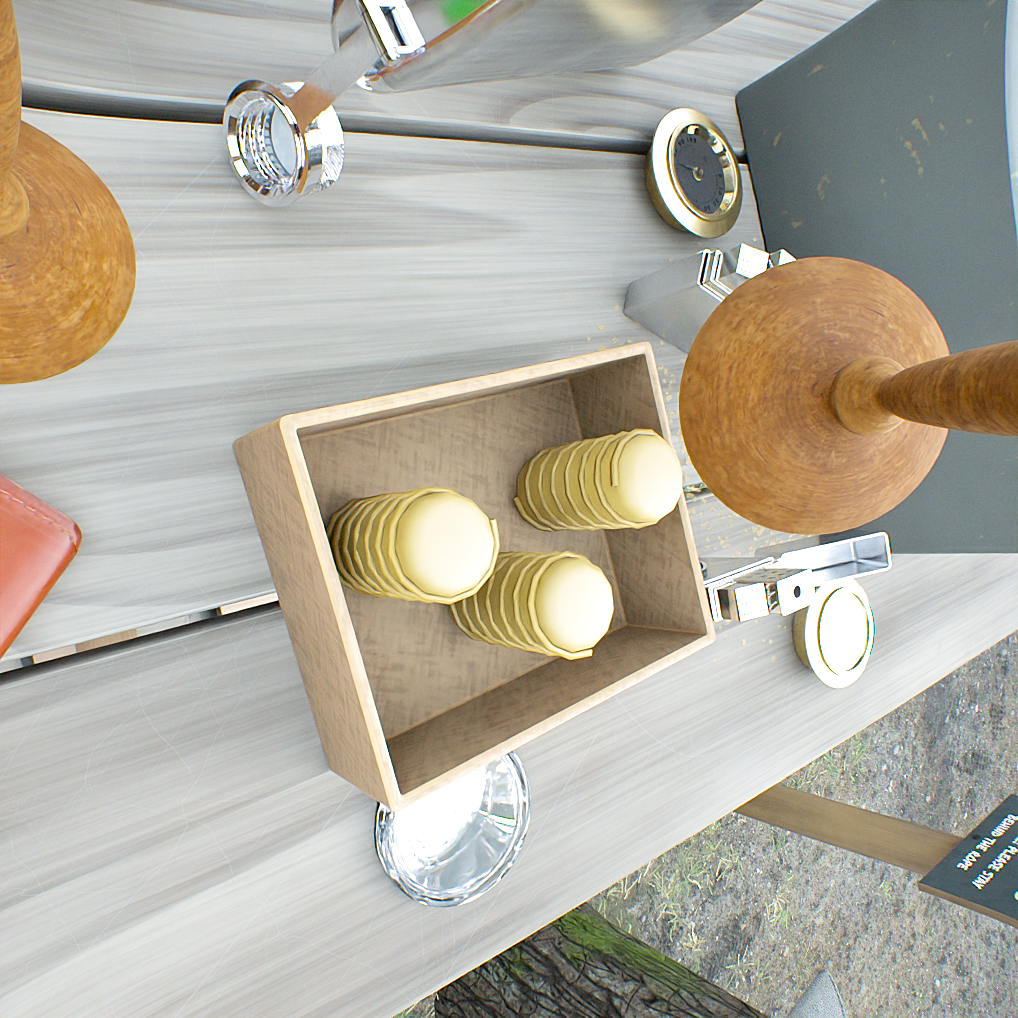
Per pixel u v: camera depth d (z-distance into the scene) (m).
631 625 0.252
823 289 0.156
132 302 0.179
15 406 0.166
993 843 0.982
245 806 0.190
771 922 1.642
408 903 0.214
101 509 0.175
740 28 0.302
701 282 0.235
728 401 0.159
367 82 0.164
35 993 0.165
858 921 1.818
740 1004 0.978
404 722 0.210
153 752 0.179
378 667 0.206
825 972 0.949
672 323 0.260
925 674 0.363
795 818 1.210
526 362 0.240
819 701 0.317
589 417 0.241
